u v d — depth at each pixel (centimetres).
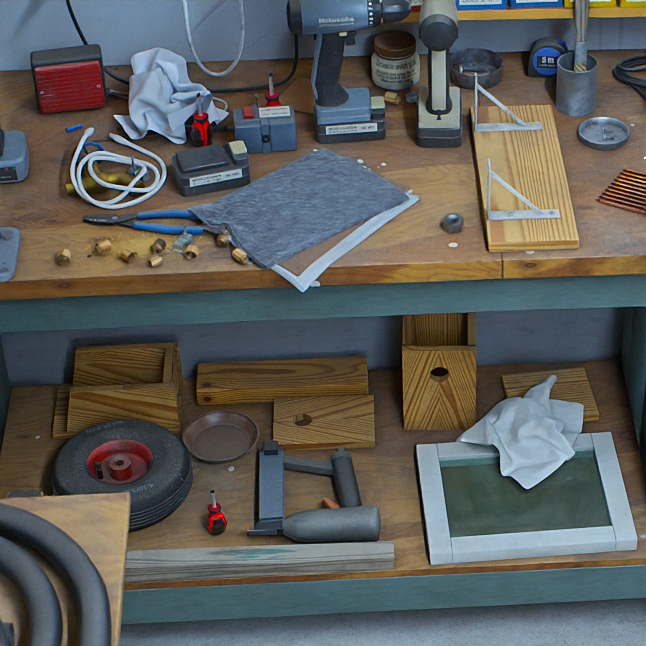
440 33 281.5
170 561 323.1
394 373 367.8
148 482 331.1
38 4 307.7
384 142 300.7
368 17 285.9
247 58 319.4
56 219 283.2
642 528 337.6
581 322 368.7
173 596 327.8
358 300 285.0
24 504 222.6
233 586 327.4
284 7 313.0
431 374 347.5
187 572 324.0
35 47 313.5
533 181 290.0
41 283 272.6
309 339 365.3
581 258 279.0
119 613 210.4
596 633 345.8
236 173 288.3
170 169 293.8
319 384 358.9
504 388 363.7
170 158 296.1
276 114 296.0
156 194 288.6
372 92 312.0
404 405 351.1
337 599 332.3
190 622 345.2
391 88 312.1
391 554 326.6
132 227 282.0
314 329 363.7
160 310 282.7
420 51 321.7
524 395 361.4
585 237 282.6
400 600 334.0
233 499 340.5
